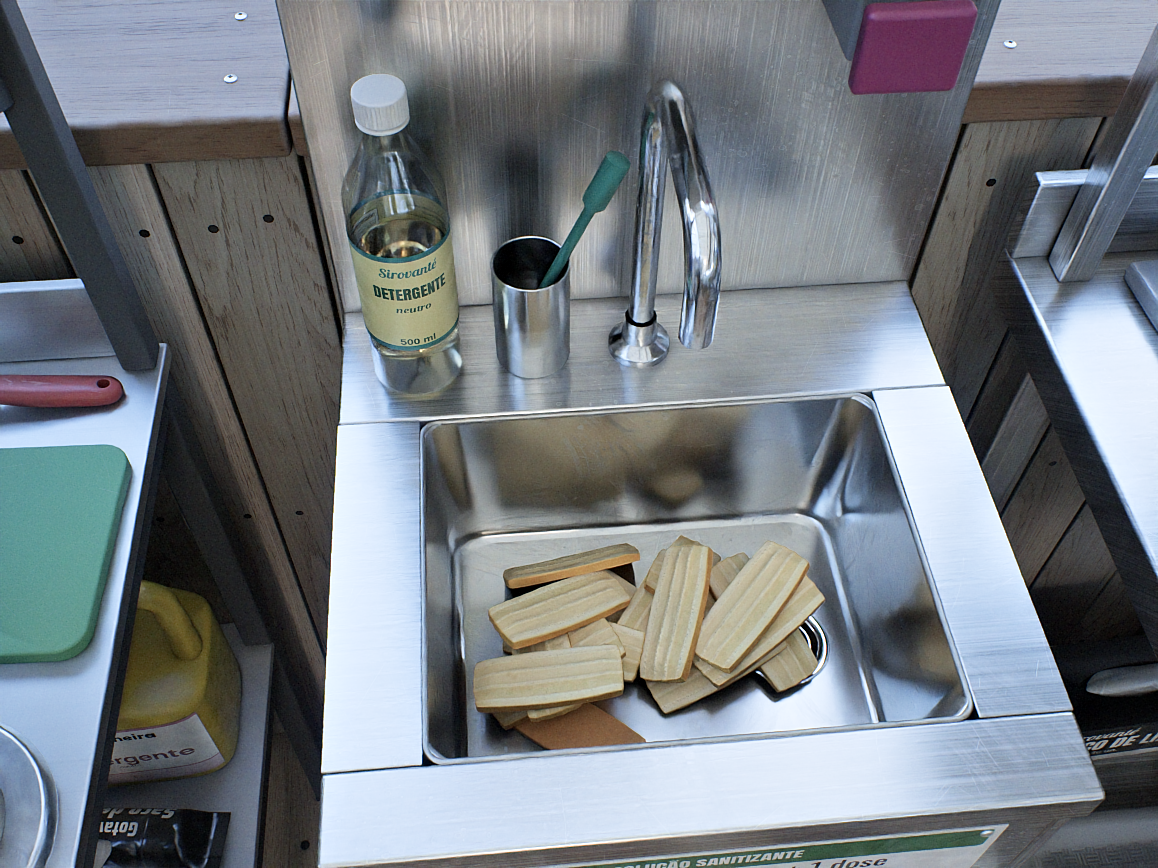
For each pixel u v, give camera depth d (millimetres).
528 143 713
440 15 638
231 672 1056
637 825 591
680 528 862
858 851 648
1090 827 1183
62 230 701
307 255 852
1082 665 1223
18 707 649
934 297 954
